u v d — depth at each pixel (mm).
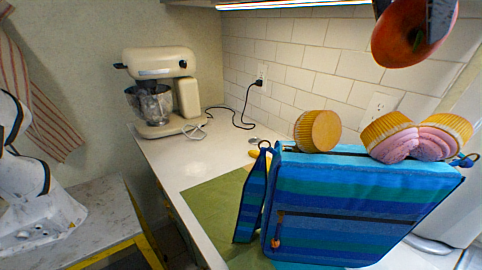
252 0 471
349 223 326
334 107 685
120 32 815
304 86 753
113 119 975
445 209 423
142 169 1217
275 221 340
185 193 609
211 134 933
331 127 247
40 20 679
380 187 262
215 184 646
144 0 804
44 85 771
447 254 467
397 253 465
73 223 597
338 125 252
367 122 610
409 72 491
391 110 547
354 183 265
